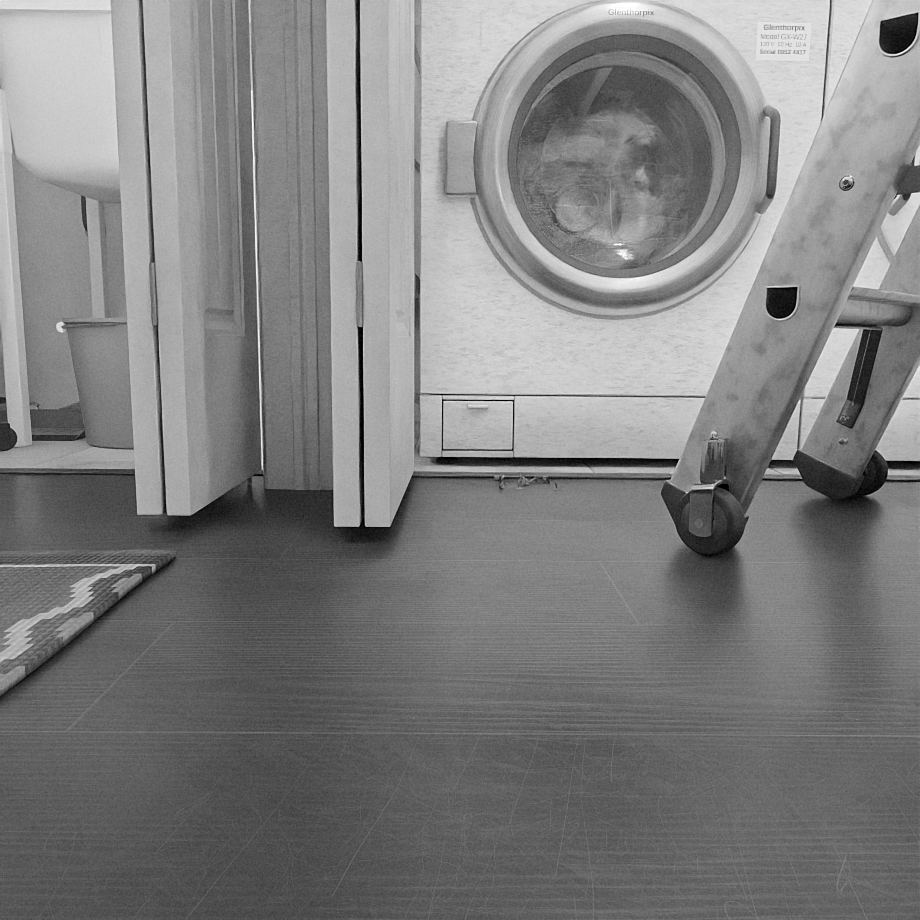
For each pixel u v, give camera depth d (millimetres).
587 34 1317
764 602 737
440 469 1443
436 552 894
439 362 1440
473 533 981
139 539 938
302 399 1221
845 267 797
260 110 1162
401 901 344
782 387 852
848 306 935
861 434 1173
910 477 1384
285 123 1164
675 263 1379
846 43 1364
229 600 728
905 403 1460
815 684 564
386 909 340
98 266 2021
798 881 360
